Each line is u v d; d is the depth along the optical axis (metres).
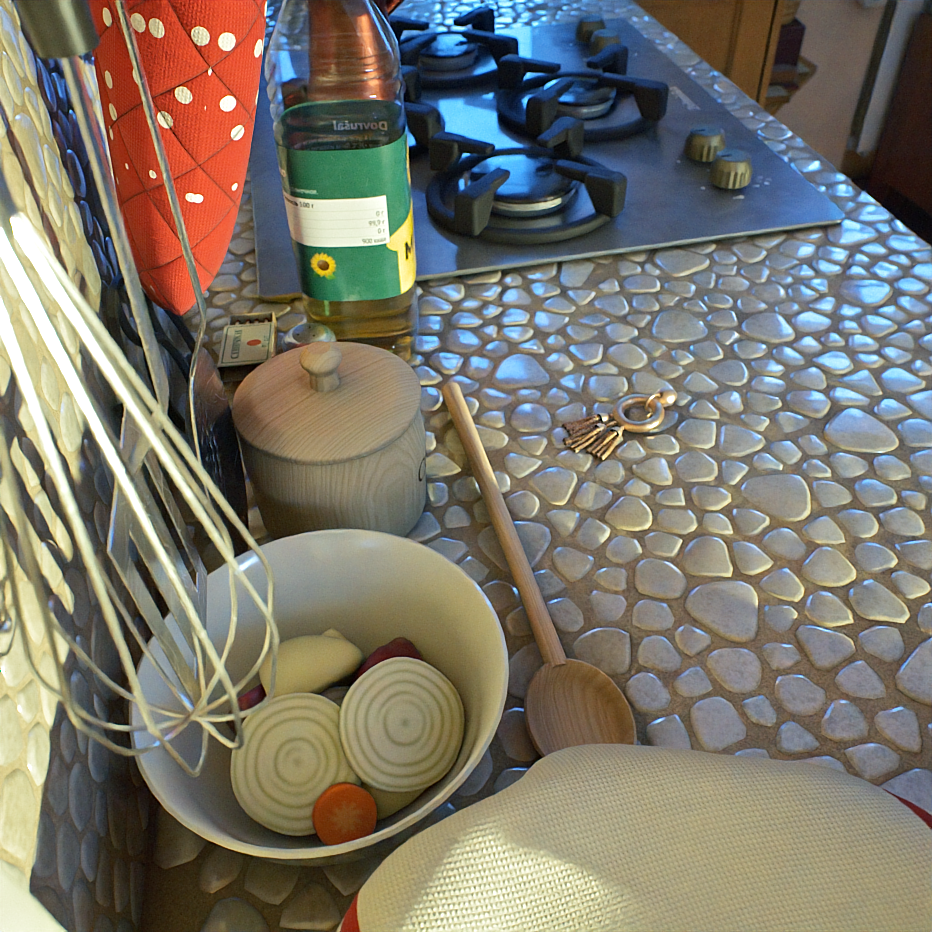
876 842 0.262
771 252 0.733
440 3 1.275
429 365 0.632
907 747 0.404
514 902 0.256
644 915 0.257
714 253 0.733
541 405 0.593
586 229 0.742
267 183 0.840
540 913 0.256
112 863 0.335
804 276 0.703
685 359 0.626
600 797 0.273
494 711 0.343
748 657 0.442
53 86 0.435
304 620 0.429
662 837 0.269
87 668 0.343
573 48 1.092
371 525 0.478
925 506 0.515
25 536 0.168
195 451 0.374
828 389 0.598
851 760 0.401
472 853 0.260
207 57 0.361
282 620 0.425
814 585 0.476
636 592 0.476
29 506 0.311
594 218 0.744
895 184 2.462
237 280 0.722
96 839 0.321
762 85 1.888
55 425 0.351
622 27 1.145
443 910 0.247
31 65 0.399
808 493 0.524
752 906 0.257
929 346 0.629
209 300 0.705
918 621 0.456
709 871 0.263
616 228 0.754
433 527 0.514
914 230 2.538
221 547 0.191
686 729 0.415
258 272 0.719
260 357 0.619
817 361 0.618
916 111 2.331
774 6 1.788
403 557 0.412
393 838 0.318
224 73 0.369
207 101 0.375
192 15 0.350
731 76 1.861
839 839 0.263
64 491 0.161
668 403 0.582
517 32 1.143
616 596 0.474
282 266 0.725
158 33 0.359
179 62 0.363
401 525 0.495
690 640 0.450
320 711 0.368
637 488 0.533
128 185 0.415
